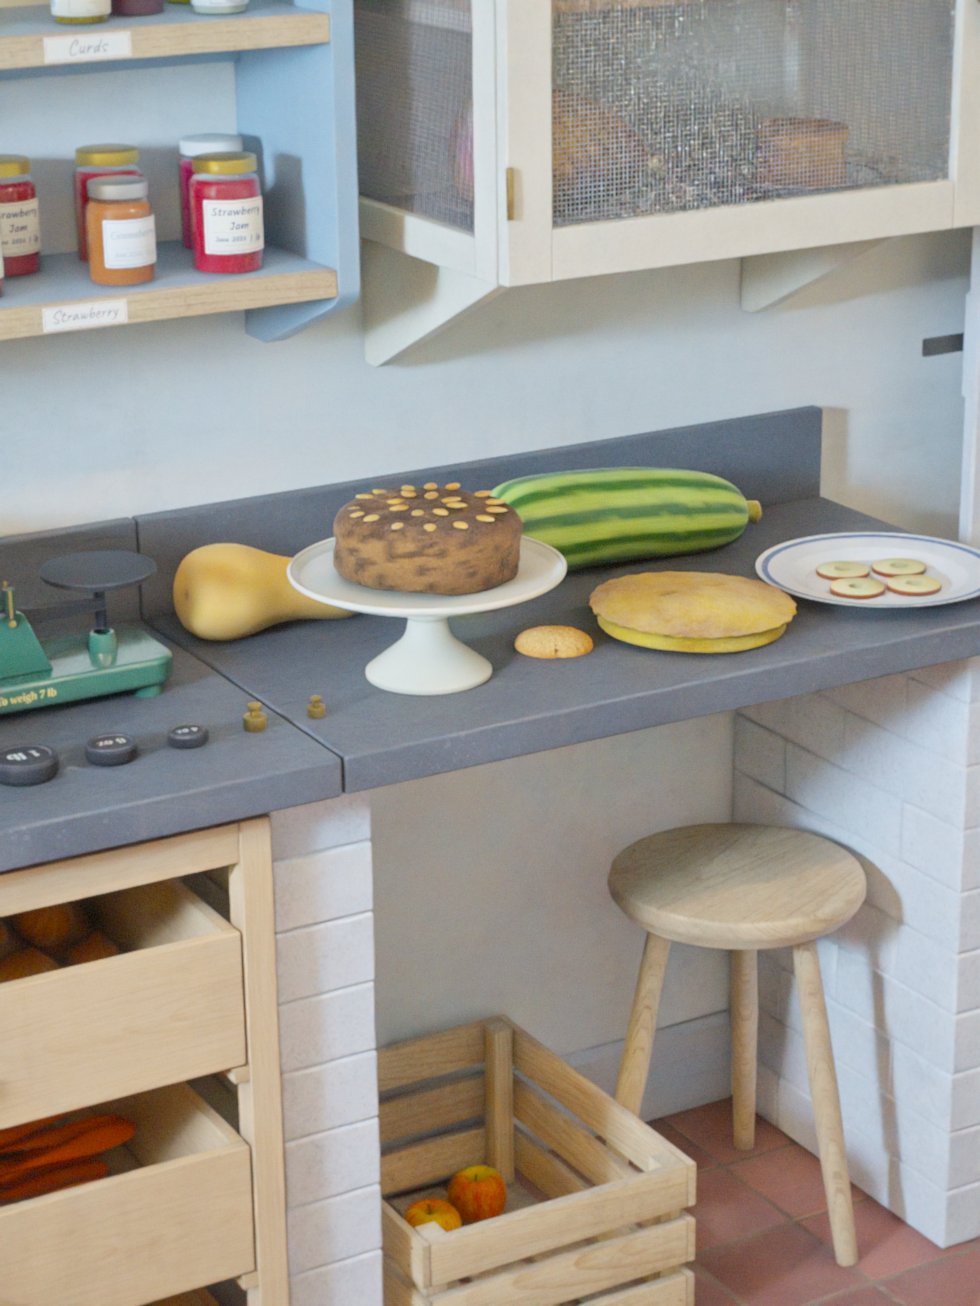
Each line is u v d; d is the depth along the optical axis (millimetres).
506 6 2651
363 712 2791
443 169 2830
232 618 2954
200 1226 2787
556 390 3282
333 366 3129
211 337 3046
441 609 2726
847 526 3363
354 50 3017
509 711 2789
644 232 2798
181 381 3043
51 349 2959
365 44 3021
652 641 2940
